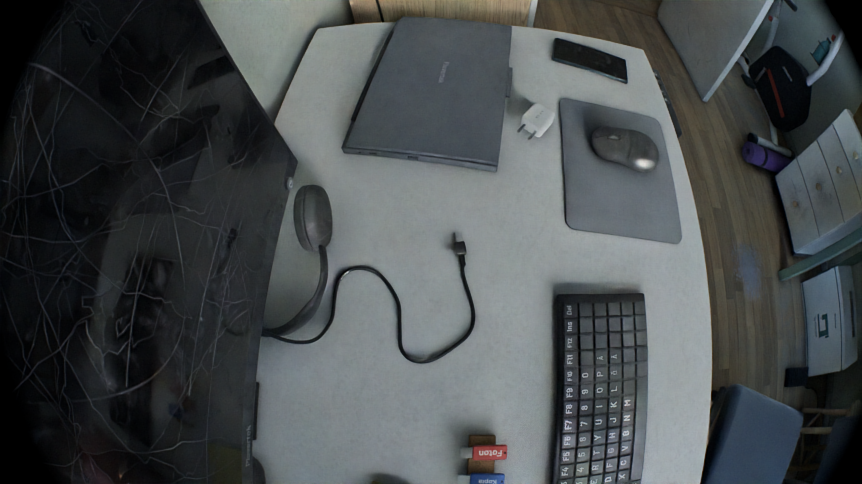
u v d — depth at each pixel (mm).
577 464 323
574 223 434
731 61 1083
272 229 283
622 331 377
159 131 136
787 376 895
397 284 419
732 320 1031
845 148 617
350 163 479
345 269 427
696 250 419
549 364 381
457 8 712
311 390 378
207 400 183
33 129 51
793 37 983
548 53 550
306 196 382
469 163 455
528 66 537
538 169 466
